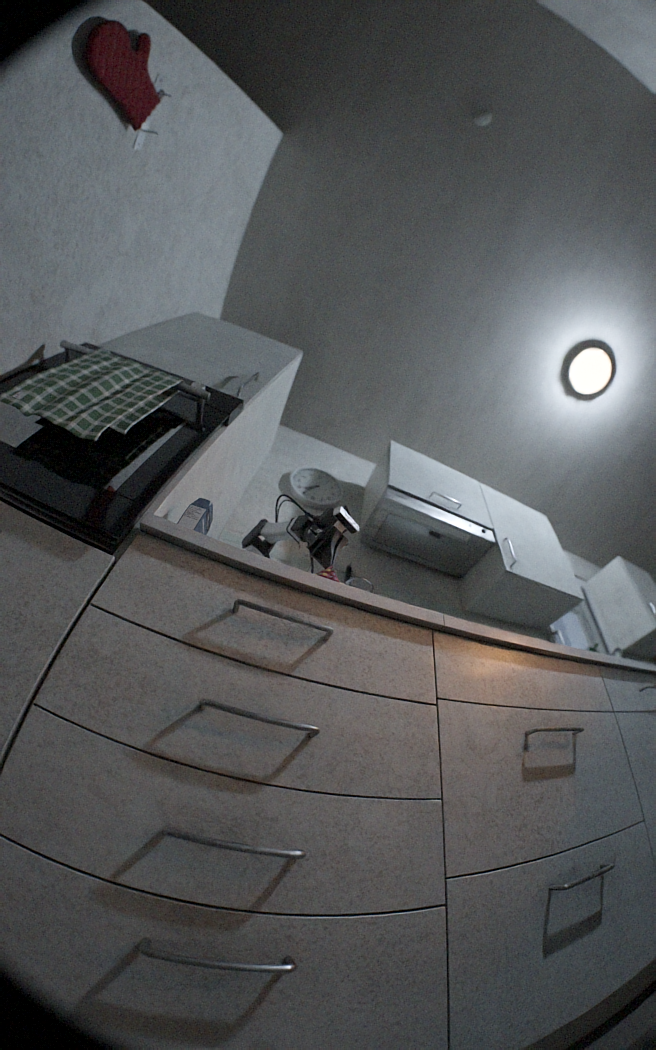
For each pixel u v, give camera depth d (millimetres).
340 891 269
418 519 1479
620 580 2290
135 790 254
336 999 159
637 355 1636
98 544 443
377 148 1032
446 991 190
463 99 849
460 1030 144
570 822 447
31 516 402
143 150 463
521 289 1473
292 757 377
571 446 2090
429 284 1486
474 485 1884
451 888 311
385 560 1621
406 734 475
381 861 316
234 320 1581
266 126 824
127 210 566
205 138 620
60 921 105
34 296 447
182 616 438
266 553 1110
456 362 1764
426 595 1582
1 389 445
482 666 648
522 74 724
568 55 607
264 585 551
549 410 1930
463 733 517
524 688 653
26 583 321
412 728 486
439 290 1505
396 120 937
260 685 429
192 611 452
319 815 335
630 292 1400
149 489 523
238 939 183
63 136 250
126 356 754
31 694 249
